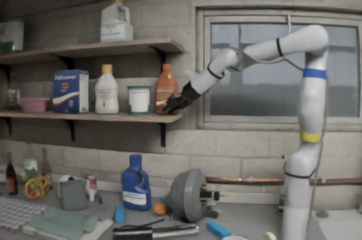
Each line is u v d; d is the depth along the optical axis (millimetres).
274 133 1143
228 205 1158
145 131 1271
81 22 1312
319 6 1059
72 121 1353
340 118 1117
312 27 714
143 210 1091
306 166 755
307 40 725
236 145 1183
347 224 972
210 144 1208
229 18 1200
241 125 1222
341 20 1084
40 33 1376
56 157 1398
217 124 1245
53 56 1227
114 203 1166
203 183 1021
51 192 1239
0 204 987
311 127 774
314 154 801
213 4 1163
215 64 921
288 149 1133
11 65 1439
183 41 1204
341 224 979
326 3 1050
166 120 995
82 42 1317
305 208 774
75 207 1055
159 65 1235
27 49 1403
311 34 715
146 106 1129
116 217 972
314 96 743
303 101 768
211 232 912
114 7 1080
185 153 1235
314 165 778
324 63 769
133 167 1099
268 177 1160
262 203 1156
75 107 1162
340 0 1033
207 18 1222
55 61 1361
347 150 1072
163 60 1226
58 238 780
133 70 1264
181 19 1199
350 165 1071
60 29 1344
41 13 1369
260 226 939
